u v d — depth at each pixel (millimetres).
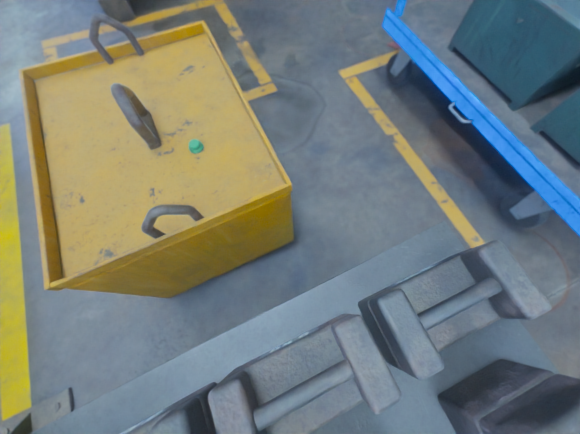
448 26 840
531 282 240
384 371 211
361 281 326
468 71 763
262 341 299
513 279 240
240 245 610
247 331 303
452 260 286
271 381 240
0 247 794
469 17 707
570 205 602
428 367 213
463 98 731
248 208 455
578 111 583
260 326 306
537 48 603
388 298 234
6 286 751
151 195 468
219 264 666
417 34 825
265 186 477
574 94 577
